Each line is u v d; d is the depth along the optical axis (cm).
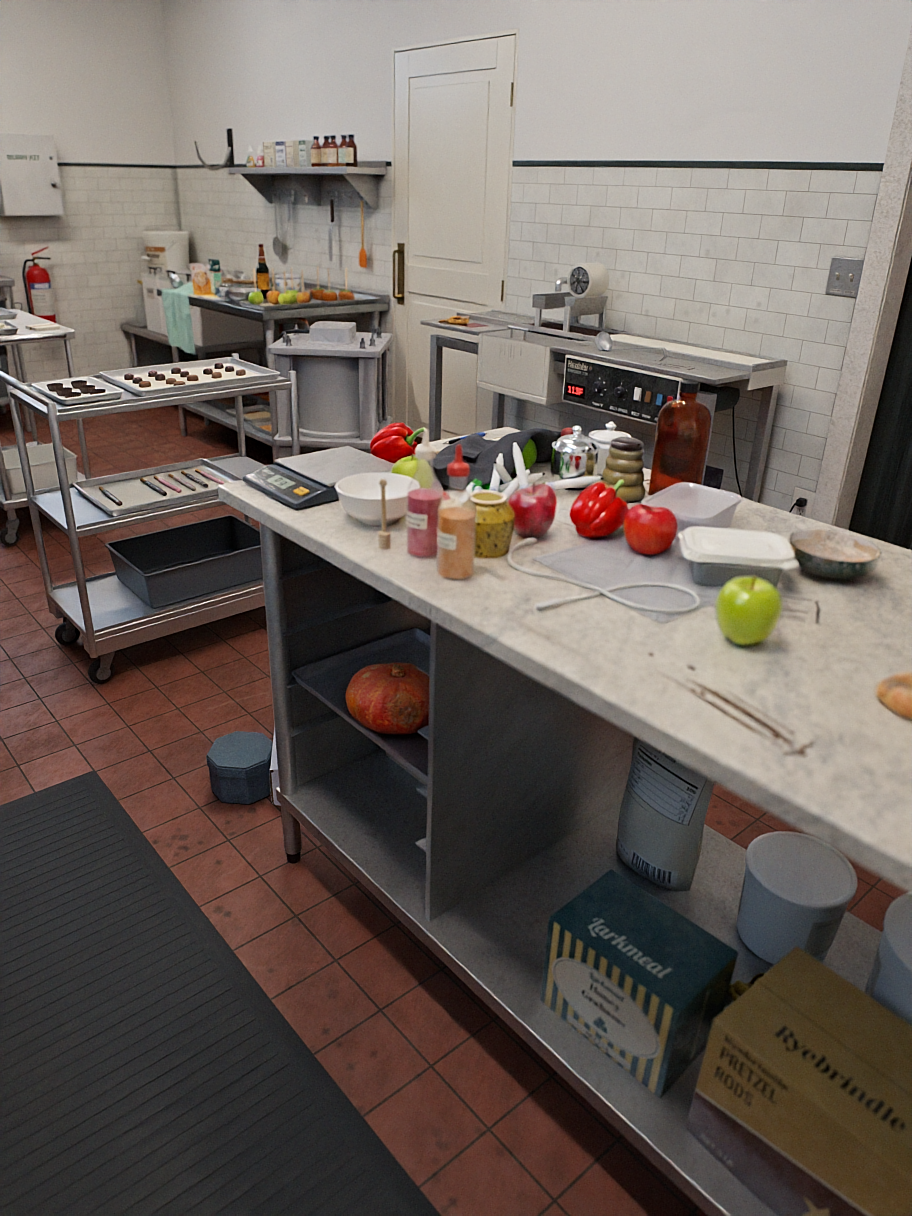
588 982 130.4
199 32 517.6
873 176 254.5
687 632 110.2
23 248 543.4
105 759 229.7
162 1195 129.4
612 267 335.8
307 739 187.5
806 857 150.4
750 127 278.9
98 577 288.3
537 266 364.8
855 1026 110.3
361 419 335.7
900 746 88.2
